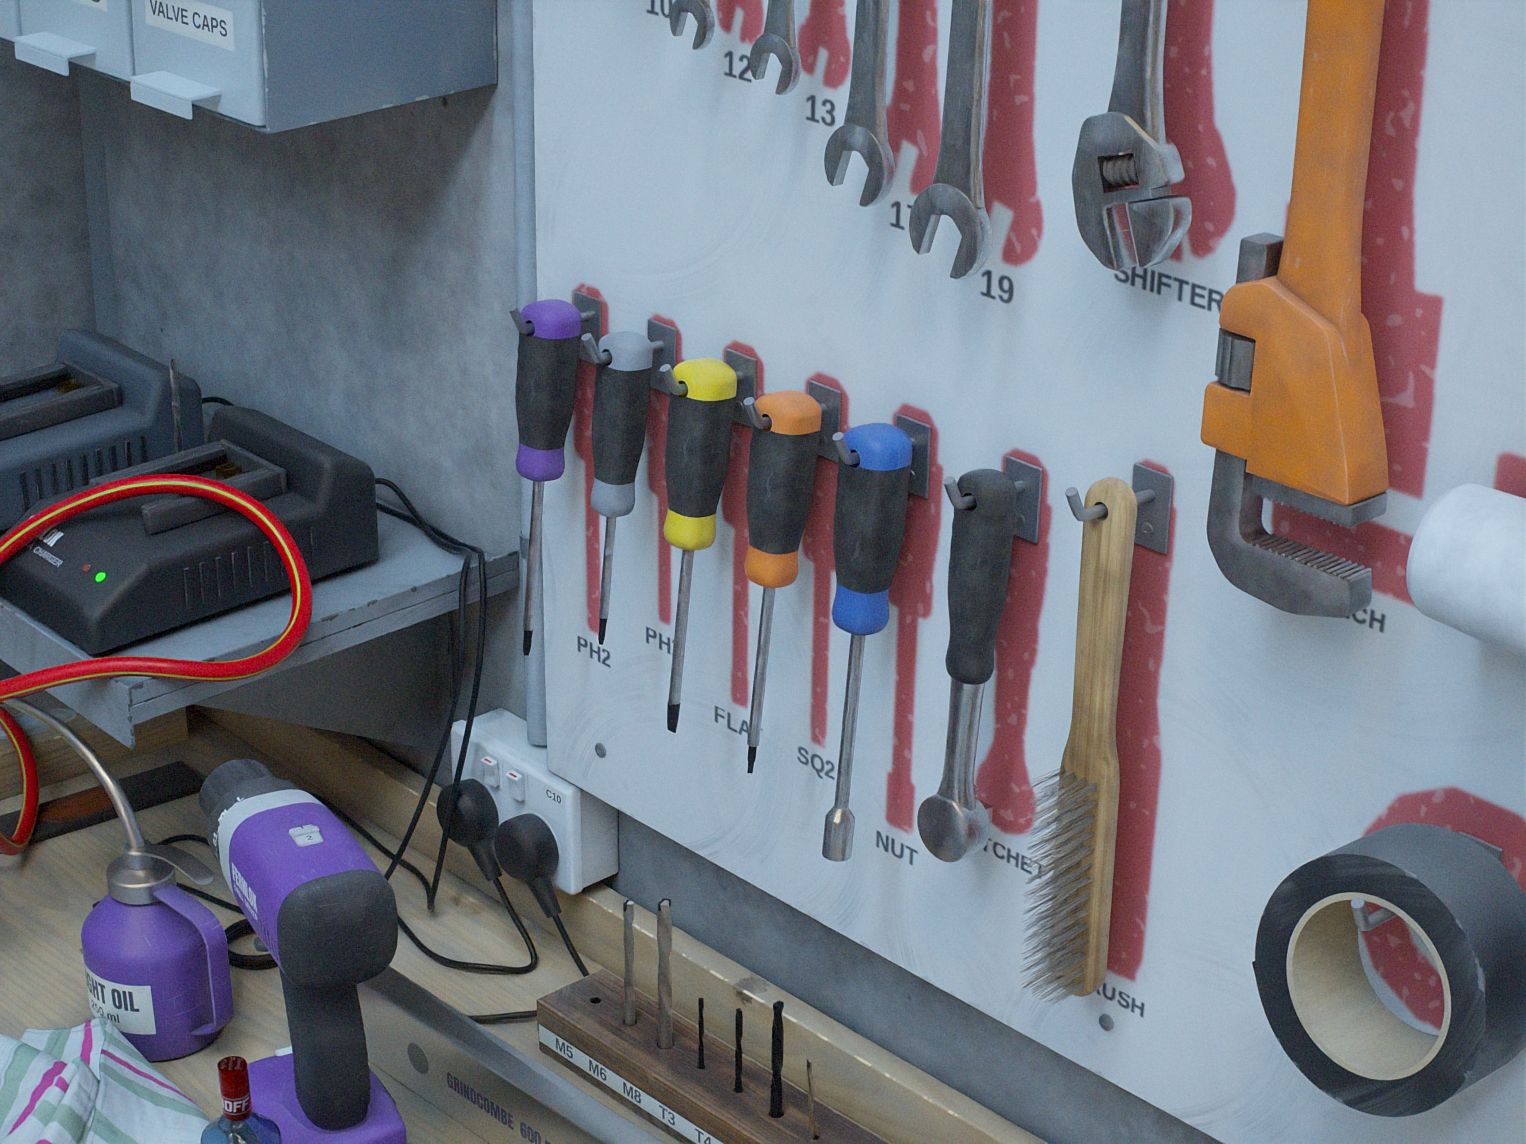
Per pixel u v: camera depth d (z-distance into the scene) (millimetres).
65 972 1660
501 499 1658
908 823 1411
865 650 1396
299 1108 1390
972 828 1313
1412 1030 1153
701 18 1301
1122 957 1322
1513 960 1082
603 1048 1547
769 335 1381
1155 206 1124
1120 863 1305
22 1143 1413
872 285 1316
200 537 1573
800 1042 1554
